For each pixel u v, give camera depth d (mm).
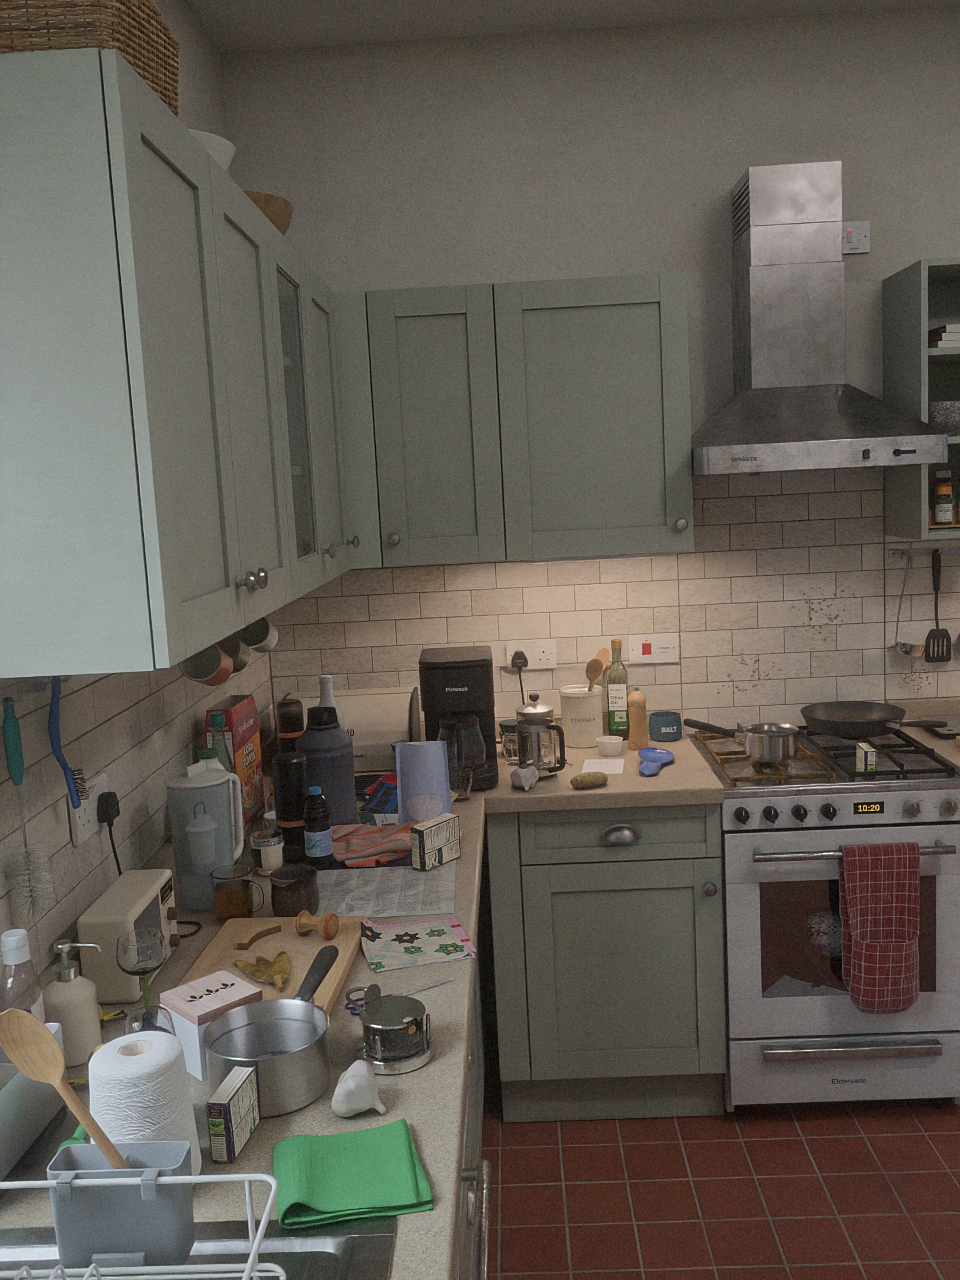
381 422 2940
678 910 2799
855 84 3104
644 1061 2845
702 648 3310
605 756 3069
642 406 2926
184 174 1541
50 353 1320
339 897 2103
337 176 3169
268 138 3161
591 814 2765
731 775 2777
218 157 1945
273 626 2485
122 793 2061
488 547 2975
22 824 1576
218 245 1707
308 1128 1344
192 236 1592
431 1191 1211
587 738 3175
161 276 1436
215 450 1656
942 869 2740
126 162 1295
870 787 2726
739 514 3257
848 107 3112
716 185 3147
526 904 2799
